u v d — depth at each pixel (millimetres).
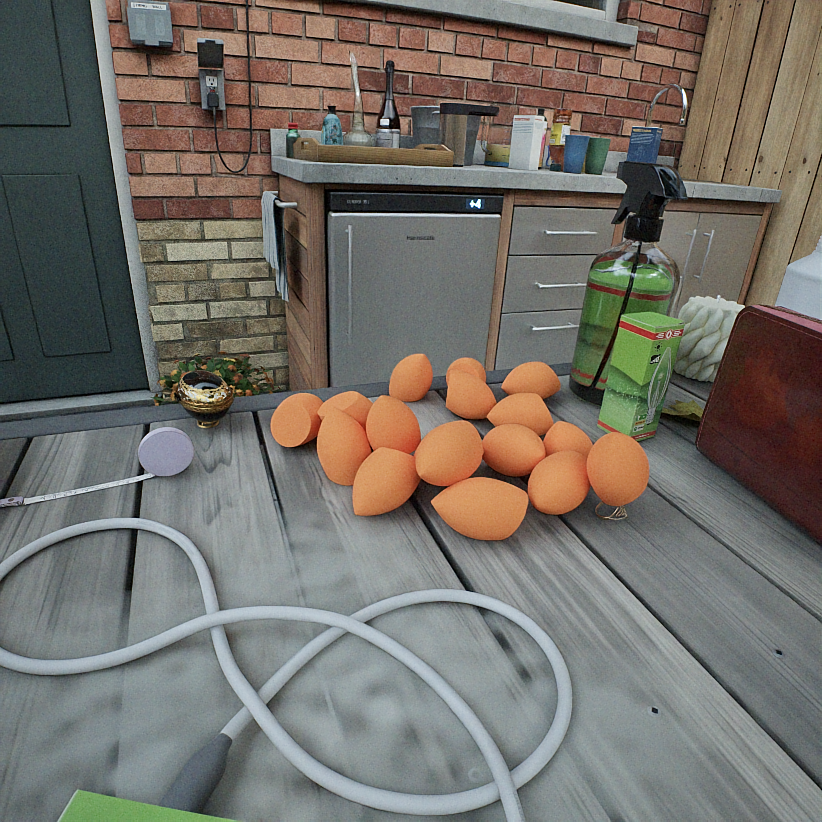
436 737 229
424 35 1902
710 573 330
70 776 203
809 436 353
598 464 344
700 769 219
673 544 354
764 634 287
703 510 390
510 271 1776
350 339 1591
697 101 2379
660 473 434
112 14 1558
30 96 1632
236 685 231
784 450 372
